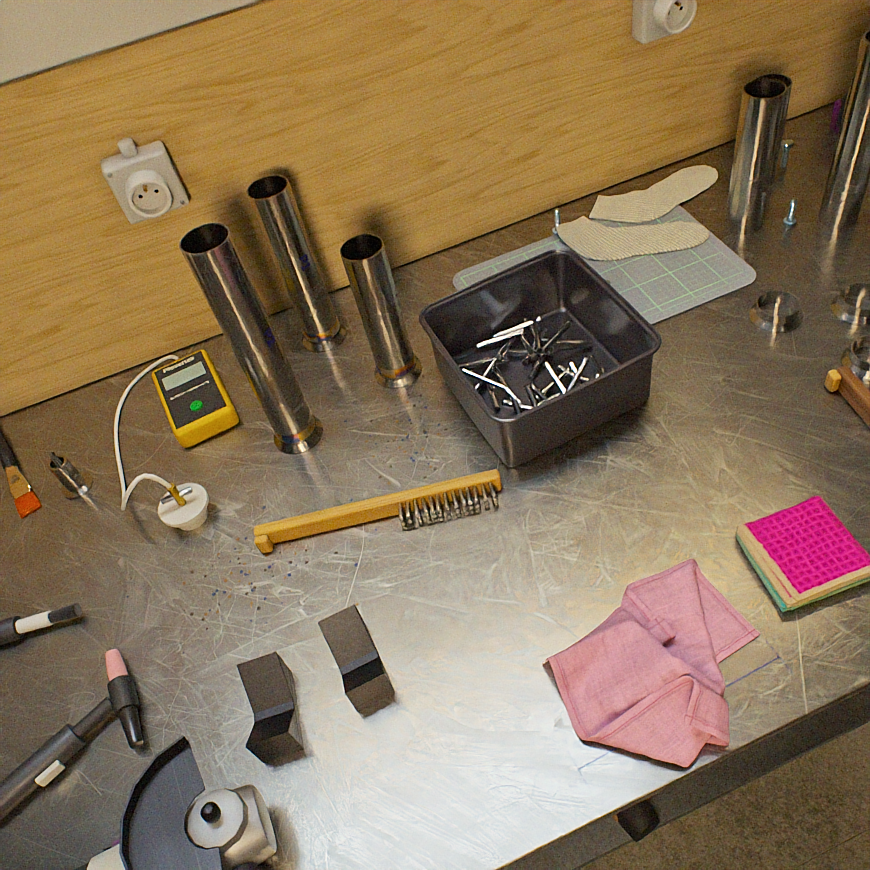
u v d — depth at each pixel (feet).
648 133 3.834
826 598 2.408
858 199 3.387
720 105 3.883
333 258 3.644
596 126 3.692
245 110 3.031
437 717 2.358
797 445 2.788
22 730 2.542
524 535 2.723
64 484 3.131
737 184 3.414
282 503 2.983
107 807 2.337
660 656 2.220
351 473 3.026
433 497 2.813
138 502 3.100
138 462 3.242
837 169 3.317
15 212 2.969
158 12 2.640
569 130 3.650
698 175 3.899
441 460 2.998
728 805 4.716
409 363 3.245
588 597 2.534
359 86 3.135
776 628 2.372
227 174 3.178
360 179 3.418
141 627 2.724
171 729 2.465
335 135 3.237
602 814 2.116
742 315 3.247
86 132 2.870
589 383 2.706
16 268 3.117
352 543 2.814
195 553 2.895
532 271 3.185
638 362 2.803
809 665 2.286
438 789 2.224
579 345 3.195
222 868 1.998
